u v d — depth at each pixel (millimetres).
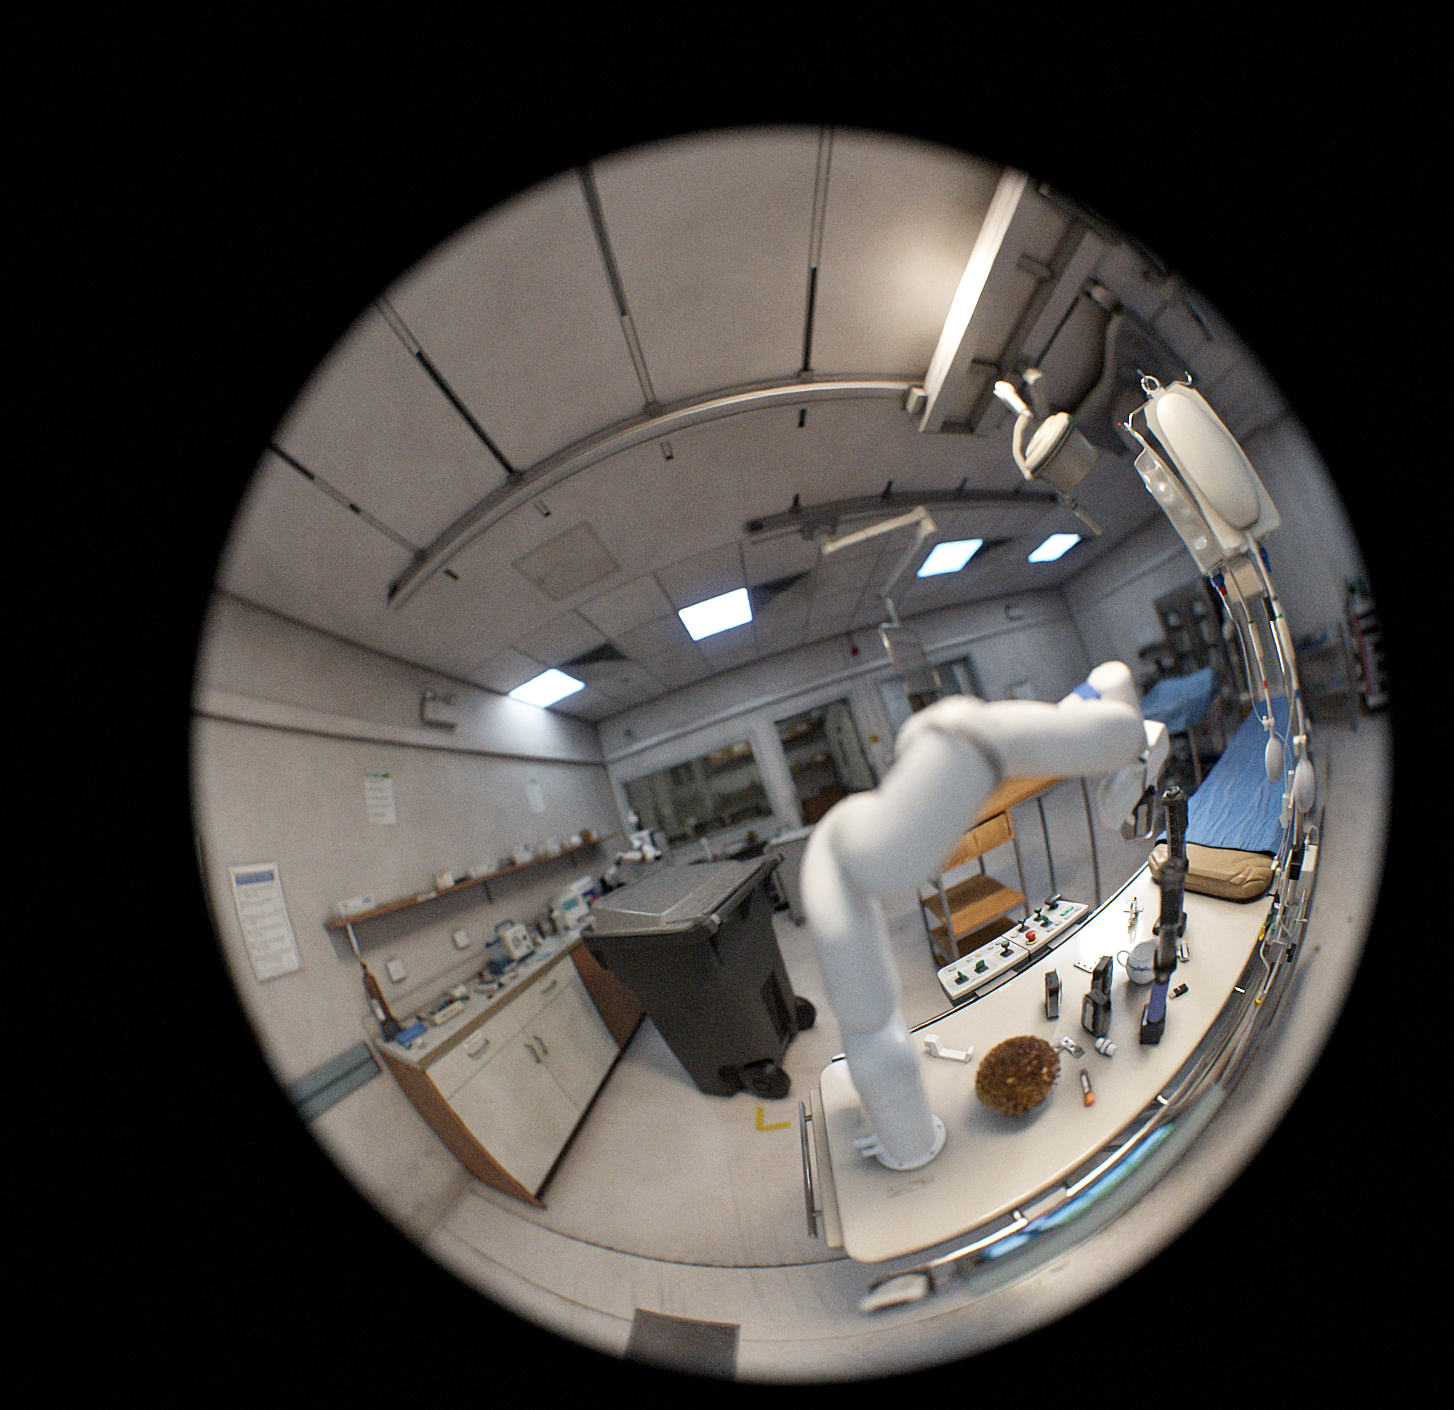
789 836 3437
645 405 848
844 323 661
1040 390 678
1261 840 271
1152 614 2948
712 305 506
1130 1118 144
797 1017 1687
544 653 2228
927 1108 322
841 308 589
